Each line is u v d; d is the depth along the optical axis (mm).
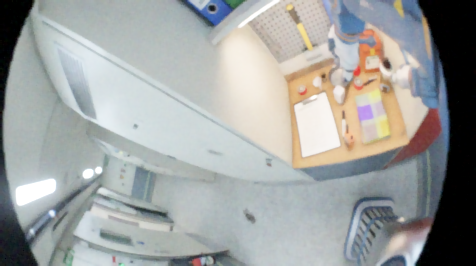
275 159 617
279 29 587
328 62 654
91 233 706
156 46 272
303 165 643
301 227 1153
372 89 429
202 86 352
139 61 240
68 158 680
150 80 264
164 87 282
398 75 138
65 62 171
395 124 296
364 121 438
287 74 842
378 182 697
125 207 2515
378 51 315
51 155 366
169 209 3310
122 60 212
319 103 671
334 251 771
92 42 159
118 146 1443
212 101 368
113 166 3841
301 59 718
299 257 1002
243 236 1602
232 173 1151
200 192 2600
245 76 508
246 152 581
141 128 536
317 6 410
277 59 758
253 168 853
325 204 1070
